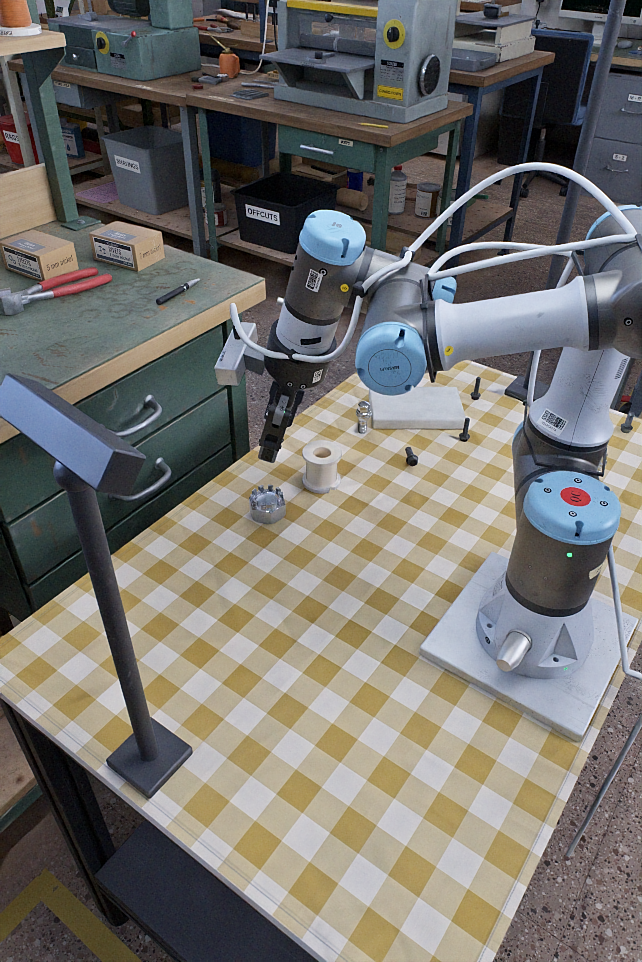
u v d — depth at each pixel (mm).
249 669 796
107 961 1212
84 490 479
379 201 2452
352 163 2418
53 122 1260
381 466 1080
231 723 745
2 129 3630
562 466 746
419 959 584
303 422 1165
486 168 4719
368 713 757
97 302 1112
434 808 680
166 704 760
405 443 1126
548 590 718
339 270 696
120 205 3466
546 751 727
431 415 1152
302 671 796
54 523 1065
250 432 2392
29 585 1080
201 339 1173
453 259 3115
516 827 668
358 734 738
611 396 729
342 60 2384
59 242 1174
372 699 770
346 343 718
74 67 3094
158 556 927
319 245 679
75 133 3735
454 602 858
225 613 857
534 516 688
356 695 773
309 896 618
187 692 772
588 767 1499
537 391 1229
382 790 692
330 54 2417
